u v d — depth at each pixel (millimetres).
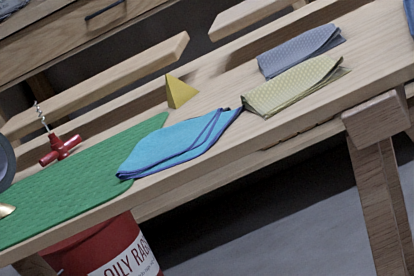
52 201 1548
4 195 1755
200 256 3440
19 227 1504
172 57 1803
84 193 1497
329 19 1773
